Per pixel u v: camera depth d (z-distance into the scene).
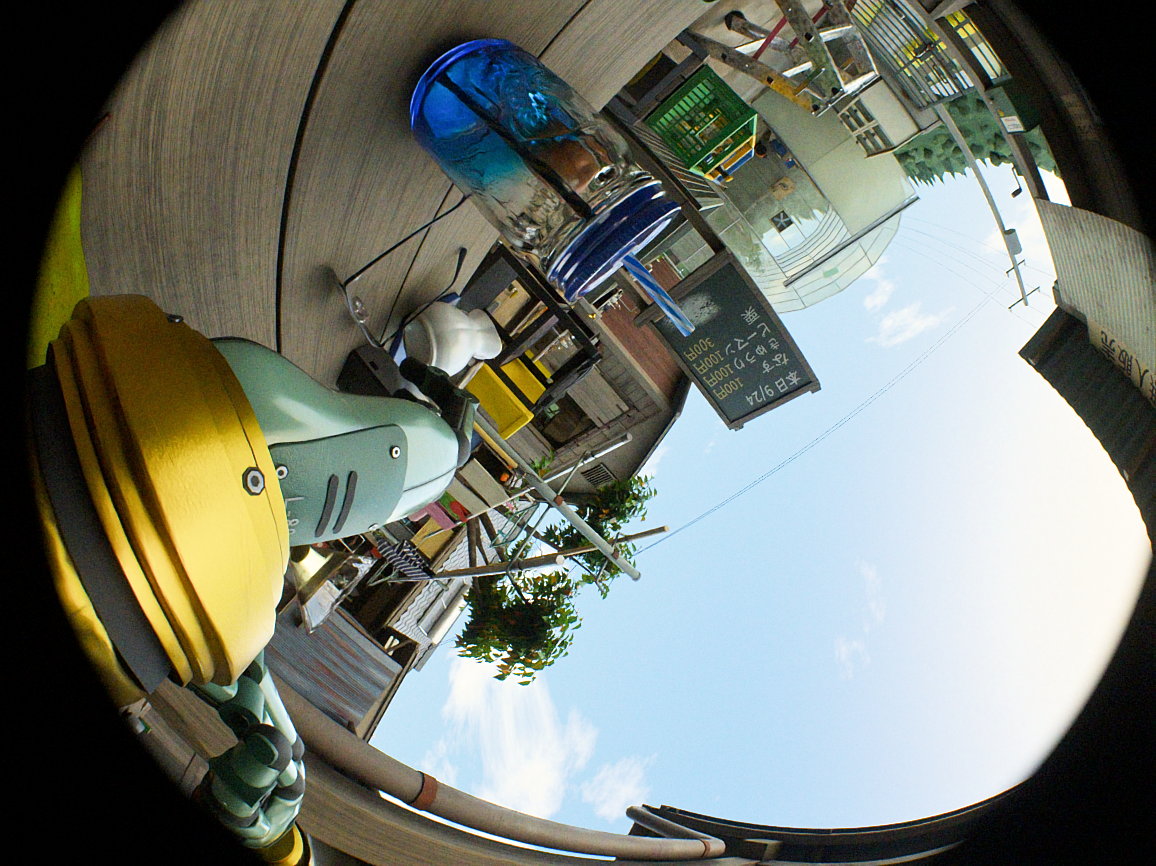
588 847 0.288
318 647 2.978
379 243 0.219
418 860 0.144
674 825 0.549
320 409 0.059
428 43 0.101
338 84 0.088
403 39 0.090
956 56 0.470
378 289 0.272
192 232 0.079
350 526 0.072
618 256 0.157
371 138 0.132
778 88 1.049
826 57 0.762
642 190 0.130
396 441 0.079
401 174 0.176
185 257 0.083
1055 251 0.570
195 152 0.055
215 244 0.096
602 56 0.192
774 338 1.149
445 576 1.541
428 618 7.247
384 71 0.100
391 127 0.136
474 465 1.925
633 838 0.342
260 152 0.084
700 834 0.466
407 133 0.149
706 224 1.057
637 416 5.711
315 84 0.081
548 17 0.127
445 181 0.218
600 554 3.868
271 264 0.142
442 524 2.713
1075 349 0.615
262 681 0.053
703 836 0.451
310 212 0.140
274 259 0.141
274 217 0.120
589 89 0.227
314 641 2.986
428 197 0.220
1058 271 0.604
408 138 0.153
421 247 0.276
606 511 3.443
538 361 6.236
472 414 0.142
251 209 0.103
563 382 2.112
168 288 0.082
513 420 5.176
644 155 1.008
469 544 3.381
